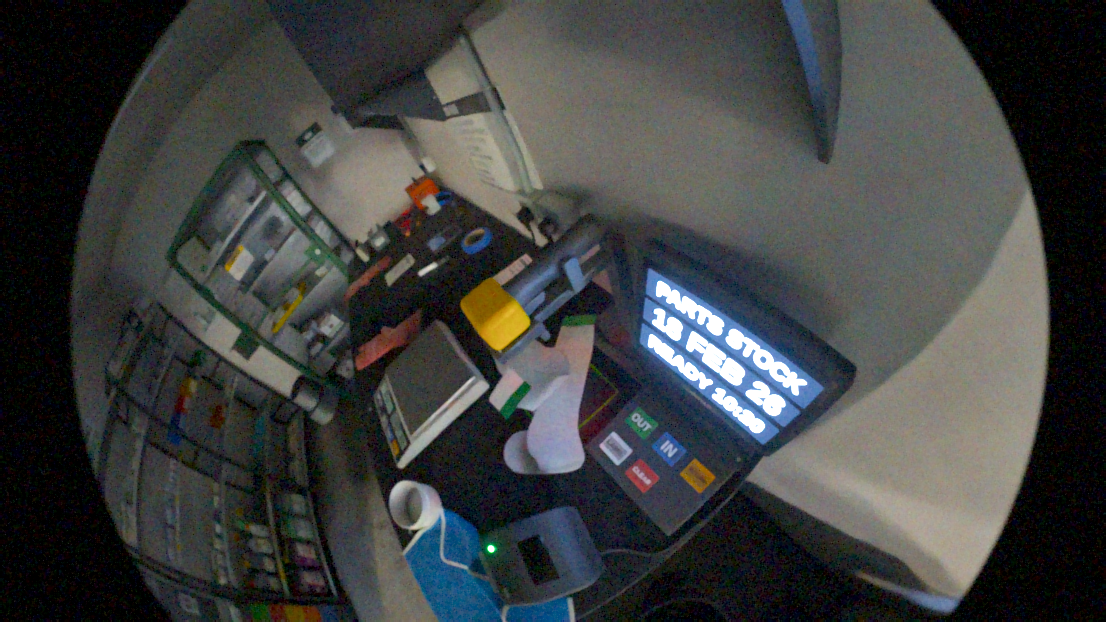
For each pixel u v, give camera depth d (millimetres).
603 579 330
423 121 849
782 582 606
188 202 658
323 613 682
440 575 383
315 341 1627
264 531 830
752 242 242
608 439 447
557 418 516
